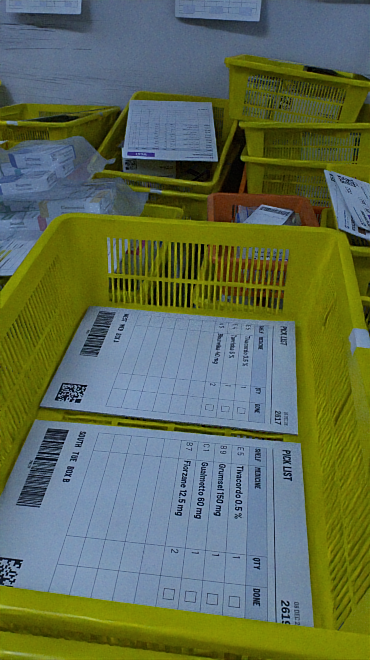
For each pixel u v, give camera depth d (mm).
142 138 1290
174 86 1482
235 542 361
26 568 345
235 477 402
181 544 359
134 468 408
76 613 234
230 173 1586
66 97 1556
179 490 393
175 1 1360
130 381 485
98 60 1483
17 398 433
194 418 449
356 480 334
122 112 1407
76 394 471
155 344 527
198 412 455
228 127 1481
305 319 556
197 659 238
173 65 1453
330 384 429
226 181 1513
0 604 236
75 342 528
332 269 500
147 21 1406
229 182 1568
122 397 468
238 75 1084
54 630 278
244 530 368
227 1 1326
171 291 1018
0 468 404
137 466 410
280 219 955
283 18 1343
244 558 352
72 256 554
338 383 408
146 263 555
